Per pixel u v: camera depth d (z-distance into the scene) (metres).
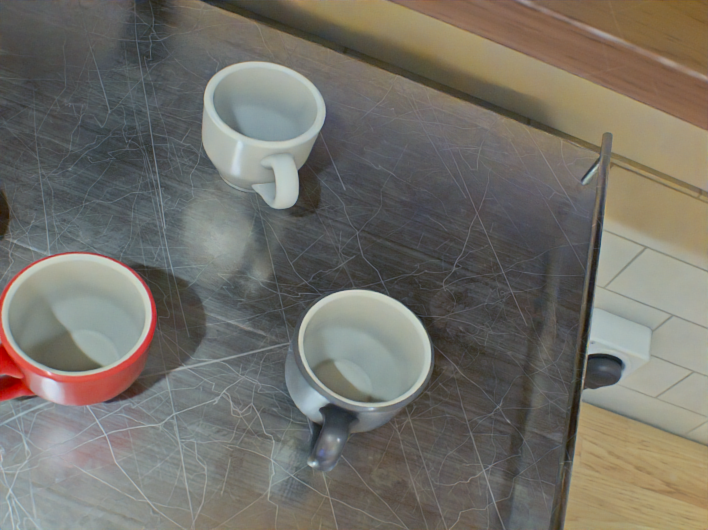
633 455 0.891
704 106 0.275
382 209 0.456
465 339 0.422
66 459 0.335
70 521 0.322
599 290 0.746
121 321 0.354
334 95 0.495
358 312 0.365
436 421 0.392
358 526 0.353
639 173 0.614
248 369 0.381
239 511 0.343
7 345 0.298
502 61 0.572
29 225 0.391
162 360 0.372
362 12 0.568
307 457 0.333
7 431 0.335
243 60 0.492
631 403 0.897
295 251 0.424
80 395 0.312
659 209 0.640
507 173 0.498
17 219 0.391
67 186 0.409
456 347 0.418
